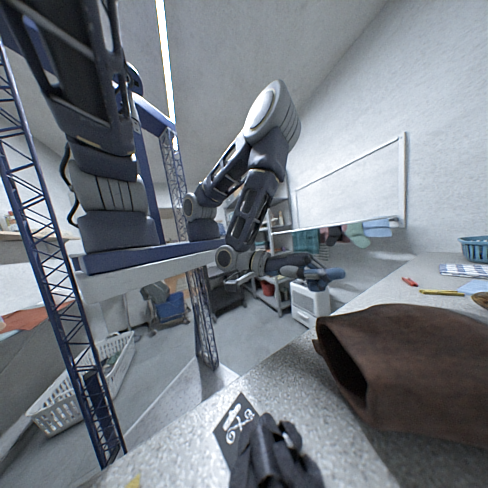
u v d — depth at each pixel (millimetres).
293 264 201
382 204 850
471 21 527
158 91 943
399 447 126
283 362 224
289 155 1437
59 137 1177
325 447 132
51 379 927
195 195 443
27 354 829
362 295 391
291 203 1531
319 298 1134
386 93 755
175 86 928
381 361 118
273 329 1357
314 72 966
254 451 119
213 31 711
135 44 716
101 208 250
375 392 106
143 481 128
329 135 1054
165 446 148
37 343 889
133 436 600
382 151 809
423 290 359
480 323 128
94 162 206
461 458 116
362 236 772
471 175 580
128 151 221
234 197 2205
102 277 196
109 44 704
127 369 1125
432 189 675
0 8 110
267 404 172
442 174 642
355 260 1044
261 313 1665
